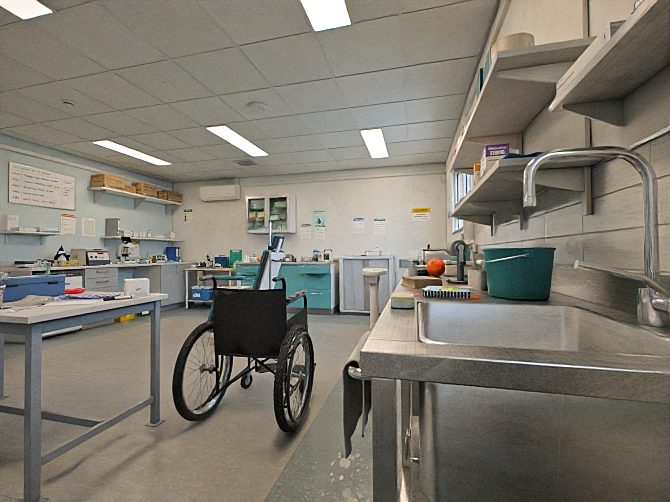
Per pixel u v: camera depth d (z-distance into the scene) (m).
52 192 4.549
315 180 5.953
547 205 1.272
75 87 2.916
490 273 1.047
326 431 1.854
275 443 1.740
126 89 2.957
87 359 3.166
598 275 0.884
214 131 3.949
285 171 5.941
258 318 1.952
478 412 0.502
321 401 2.231
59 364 3.026
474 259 2.127
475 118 1.381
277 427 1.901
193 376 2.705
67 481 1.459
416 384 1.377
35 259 4.341
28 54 2.433
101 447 1.715
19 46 2.339
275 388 1.640
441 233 5.392
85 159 5.015
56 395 2.356
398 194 5.584
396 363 0.469
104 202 5.314
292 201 5.912
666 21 0.530
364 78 2.800
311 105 3.302
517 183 1.183
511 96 1.188
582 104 0.816
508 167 0.959
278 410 1.636
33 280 1.794
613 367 0.404
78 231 4.899
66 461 1.601
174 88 2.946
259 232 5.909
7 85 2.873
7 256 4.044
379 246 5.656
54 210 4.576
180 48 2.375
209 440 1.773
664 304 0.587
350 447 0.635
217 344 2.024
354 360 0.608
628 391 0.396
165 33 2.213
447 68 2.657
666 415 0.441
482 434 0.500
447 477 0.513
